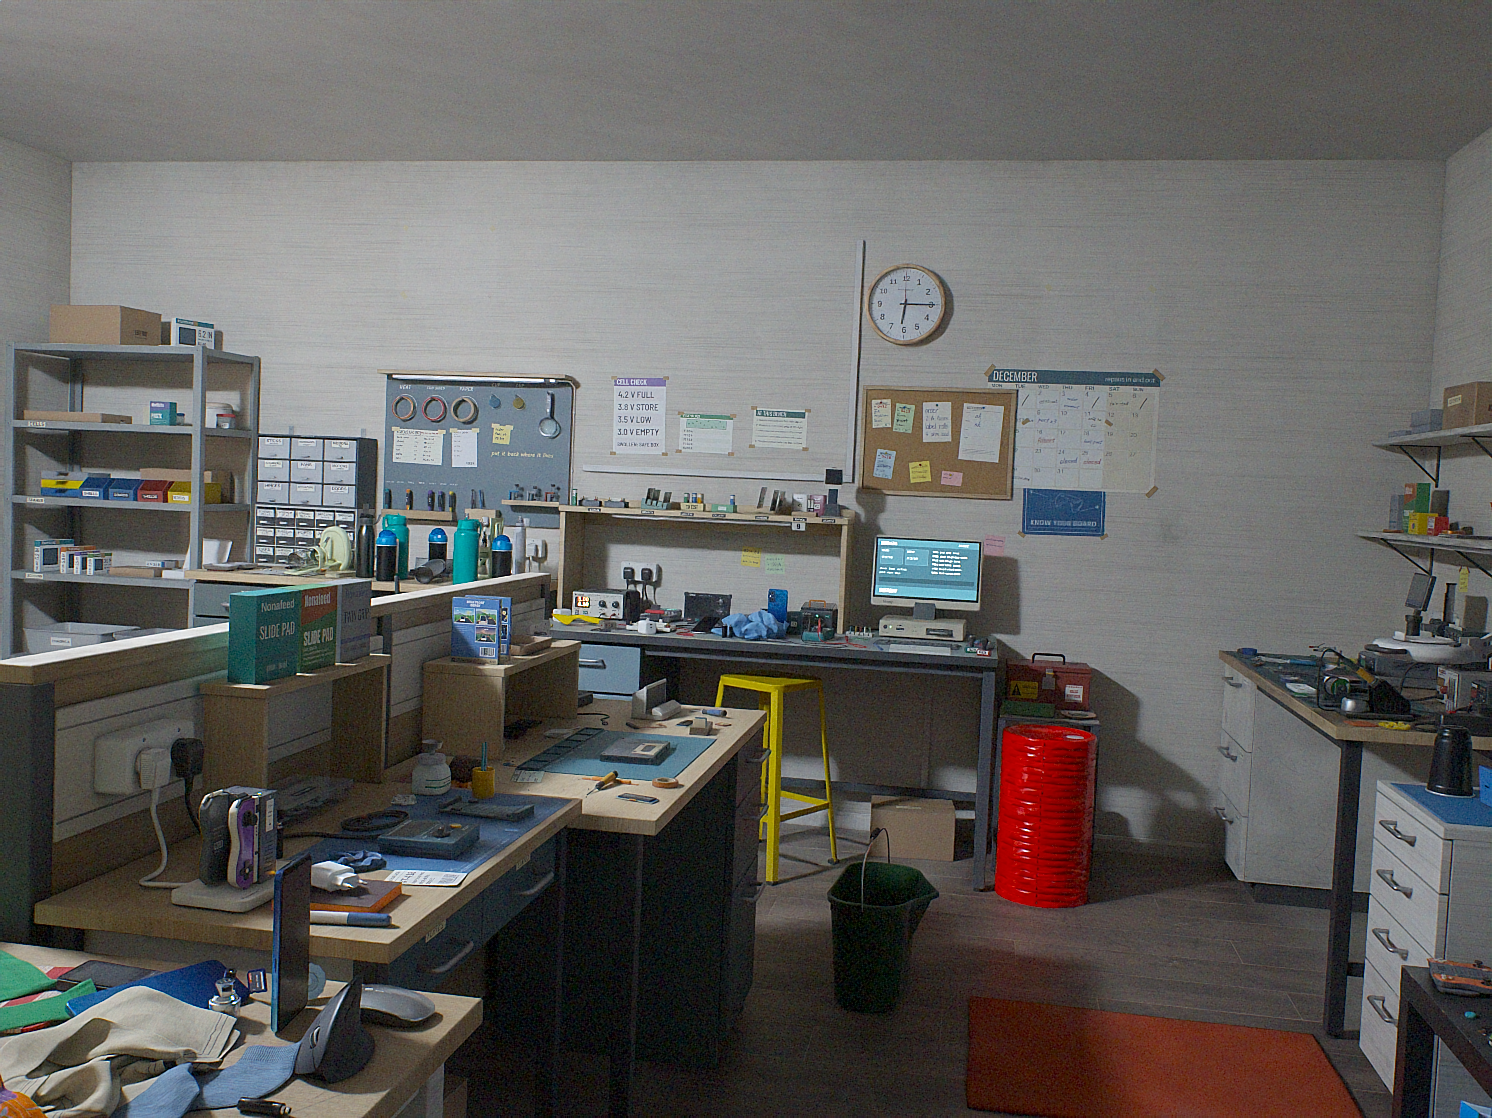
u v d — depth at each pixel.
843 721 5.000
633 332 5.083
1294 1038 3.174
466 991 2.900
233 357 5.175
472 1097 2.713
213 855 1.545
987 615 4.885
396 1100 1.189
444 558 5.061
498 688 2.512
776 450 5.002
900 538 4.778
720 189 4.998
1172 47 3.544
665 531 5.094
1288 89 3.856
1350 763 3.166
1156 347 4.737
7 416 5.122
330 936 1.448
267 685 1.813
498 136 4.778
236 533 5.422
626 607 4.722
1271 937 3.946
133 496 5.070
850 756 5.001
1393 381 4.598
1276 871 4.261
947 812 4.630
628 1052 2.175
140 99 4.493
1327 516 4.657
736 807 2.899
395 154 5.117
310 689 2.127
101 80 4.287
